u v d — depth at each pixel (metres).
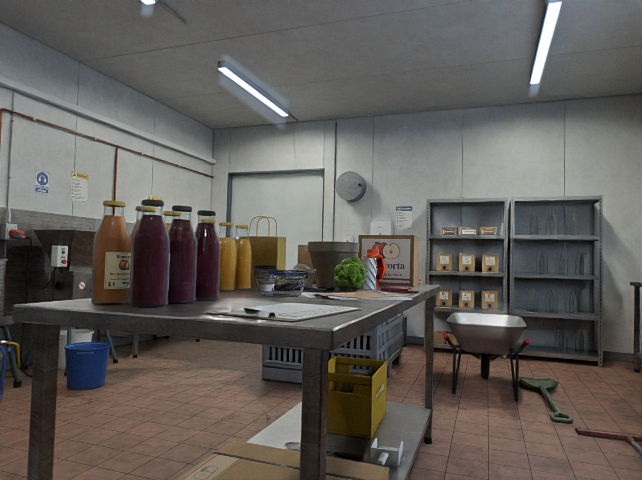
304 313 1.019
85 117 4.801
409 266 2.392
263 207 6.816
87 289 4.235
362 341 3.741
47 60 4.380
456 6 3.536
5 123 4.007
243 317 0.950
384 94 5.415
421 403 3.384
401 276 2.403
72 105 4.561
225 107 6.025
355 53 4.374
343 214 6.281
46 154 4.382
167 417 2.948
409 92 5.332
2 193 3.989
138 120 5.527
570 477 2.249
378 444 2.090
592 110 5.337
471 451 2.533
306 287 1.871
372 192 6.161
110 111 5.117
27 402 3.174
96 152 4.941
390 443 2.105
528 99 5.456
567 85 5.008
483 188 5.696
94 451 2.406
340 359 2.611
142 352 4.941
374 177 6.160
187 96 5.653
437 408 3.276
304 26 3.902
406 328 5.739
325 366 0.875
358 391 2.180
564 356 4.917
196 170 6.638
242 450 1.810
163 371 4.139
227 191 6.895
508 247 5.570
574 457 2.488
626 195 5.186
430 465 2.343
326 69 4.754
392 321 4.255
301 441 0.863
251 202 6.886
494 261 5.319
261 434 2.173
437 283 5.827
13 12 3.791
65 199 4.585
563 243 5.375
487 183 5.683
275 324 0.862
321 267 2.138
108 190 5.103
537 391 3.793
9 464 2.233
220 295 1.518
